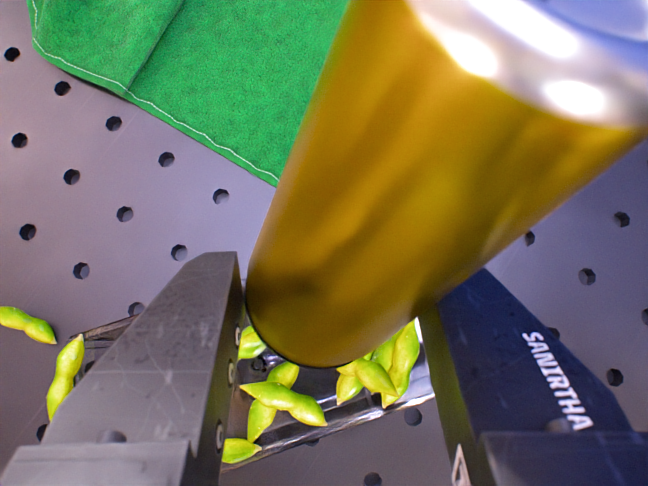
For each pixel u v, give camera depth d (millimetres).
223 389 139
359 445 362
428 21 66
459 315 140
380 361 291
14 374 371
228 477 359
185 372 127
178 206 392
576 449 100
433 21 66
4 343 375
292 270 128
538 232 388
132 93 403
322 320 135
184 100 402
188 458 103
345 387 290
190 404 119
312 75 405
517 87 64
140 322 142
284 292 137
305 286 127
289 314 143
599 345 373
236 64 407
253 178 396
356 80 82
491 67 64
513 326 136
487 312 141
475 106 69
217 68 407
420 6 66
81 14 401
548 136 69
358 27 79
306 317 138
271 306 149
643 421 364
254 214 391
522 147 71
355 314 127
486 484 102
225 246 387
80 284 382
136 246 387
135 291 381
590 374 123
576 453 100
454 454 127
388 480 358
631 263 383
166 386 124
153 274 383
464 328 136
